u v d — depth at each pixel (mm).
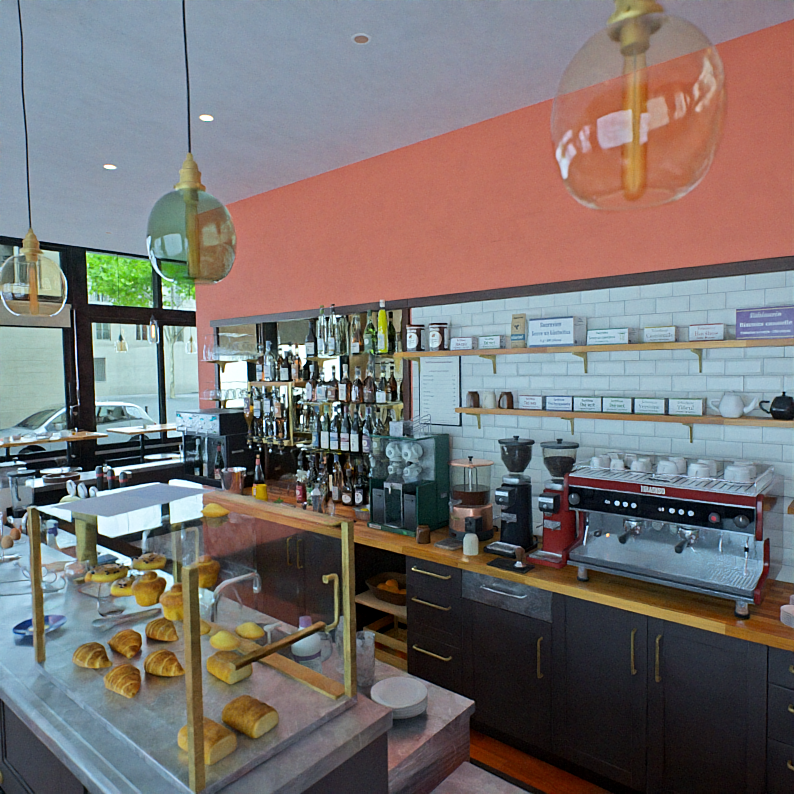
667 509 2360
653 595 2462
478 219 3505
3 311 6696
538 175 3247
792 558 2569
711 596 2443
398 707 1599
